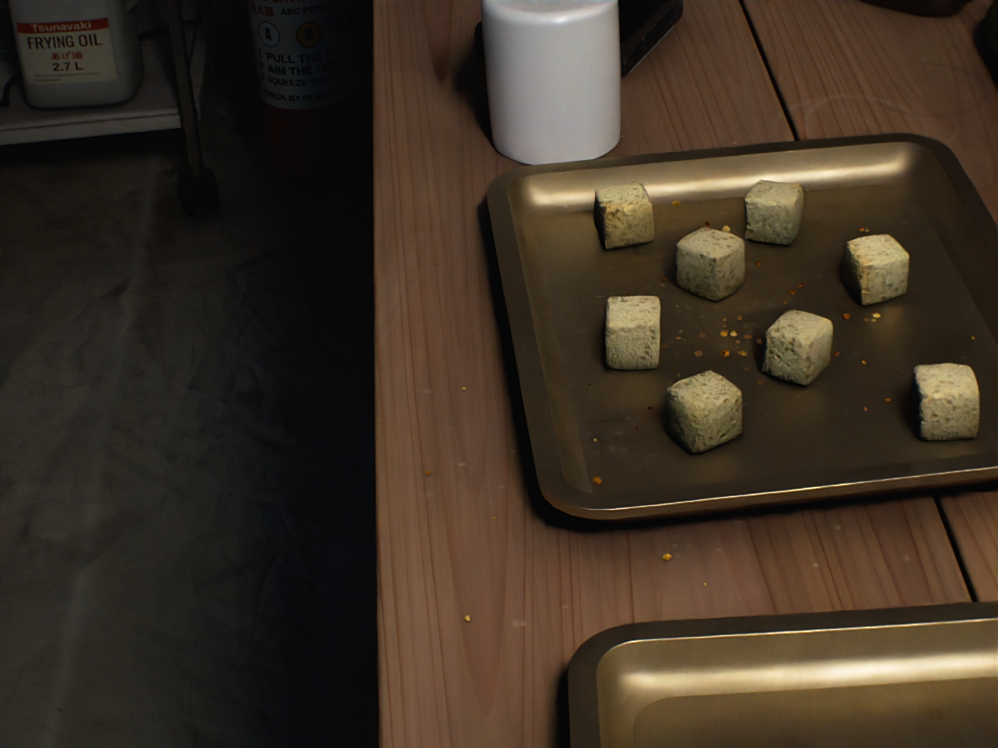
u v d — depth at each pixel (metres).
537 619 0.612
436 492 0.668
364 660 1.644
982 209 0.767
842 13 0.970
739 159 0.815
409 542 0.647
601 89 0.840
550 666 0.594
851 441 0.671
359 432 1.913
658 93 0.906
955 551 0.631
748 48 0.941
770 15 0.972
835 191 0.813
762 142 0.861
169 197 2.334
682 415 0.666
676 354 0.721
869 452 0.665
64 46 2.192
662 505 0.627
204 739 1.573
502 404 0.708
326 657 1.649
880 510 0.645
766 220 0.775
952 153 0.806
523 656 0.598
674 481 0.659
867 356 0.712
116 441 1.922
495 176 0.849
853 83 0.905
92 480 1.867
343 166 2.342
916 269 0.760
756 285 0.757
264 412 1.952
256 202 2.309
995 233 0.751
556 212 0.811
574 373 0.715
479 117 0.896
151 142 2.457
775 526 0.642
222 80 2.593
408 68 0.943
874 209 0.799
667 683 0.576
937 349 0.713
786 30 0.956
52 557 1.777
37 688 1.628
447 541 0.646
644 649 0.575
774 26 0.961
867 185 0.816
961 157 0.841
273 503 1.829
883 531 0.636
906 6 0.963
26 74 2.218
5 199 2.359
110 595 1.724
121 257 2.220
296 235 2.238
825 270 0.763
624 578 0.625
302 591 1.722
